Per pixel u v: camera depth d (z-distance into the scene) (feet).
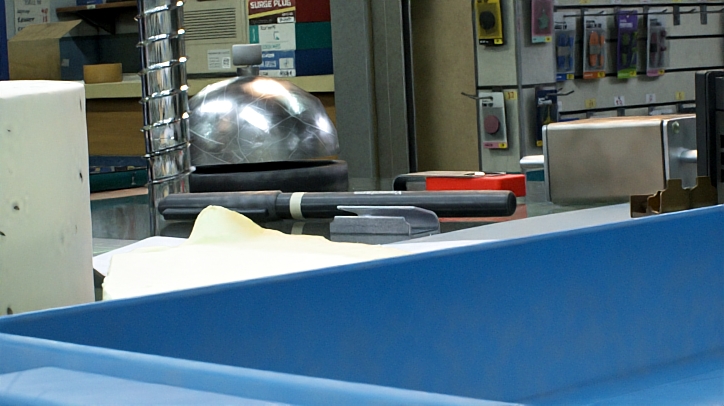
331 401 0.587
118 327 0.815
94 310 0.806
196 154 2.703
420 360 0.942
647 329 1.066
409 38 13.392
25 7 29.993
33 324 0.785
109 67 16.202
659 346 1.074
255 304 0.868
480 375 0.972
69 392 0.633
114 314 0.813
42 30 19.159
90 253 1.418
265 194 2.344
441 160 14.067
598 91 15.288
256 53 2.779
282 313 0.879
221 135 2.688
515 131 13.415
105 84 15.655
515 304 0.989
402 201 2.266
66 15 30.593
